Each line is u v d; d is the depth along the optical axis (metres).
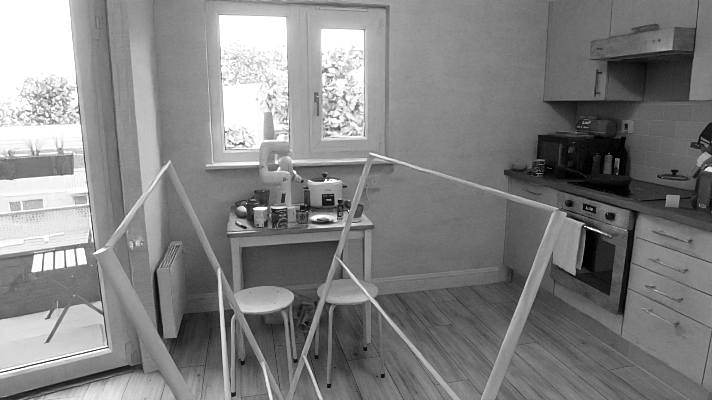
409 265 3.495
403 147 3.304
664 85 2.785
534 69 3.429
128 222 0.433
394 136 3.272
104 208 2.279
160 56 2.819
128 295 0.361
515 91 3.426
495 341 2.768
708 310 1.982
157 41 2.799
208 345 2.726
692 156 2.627
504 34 3.320
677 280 2.134
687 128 2.649
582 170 3.052
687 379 2.162
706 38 2.184
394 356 2.611
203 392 2.271
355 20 3.124
